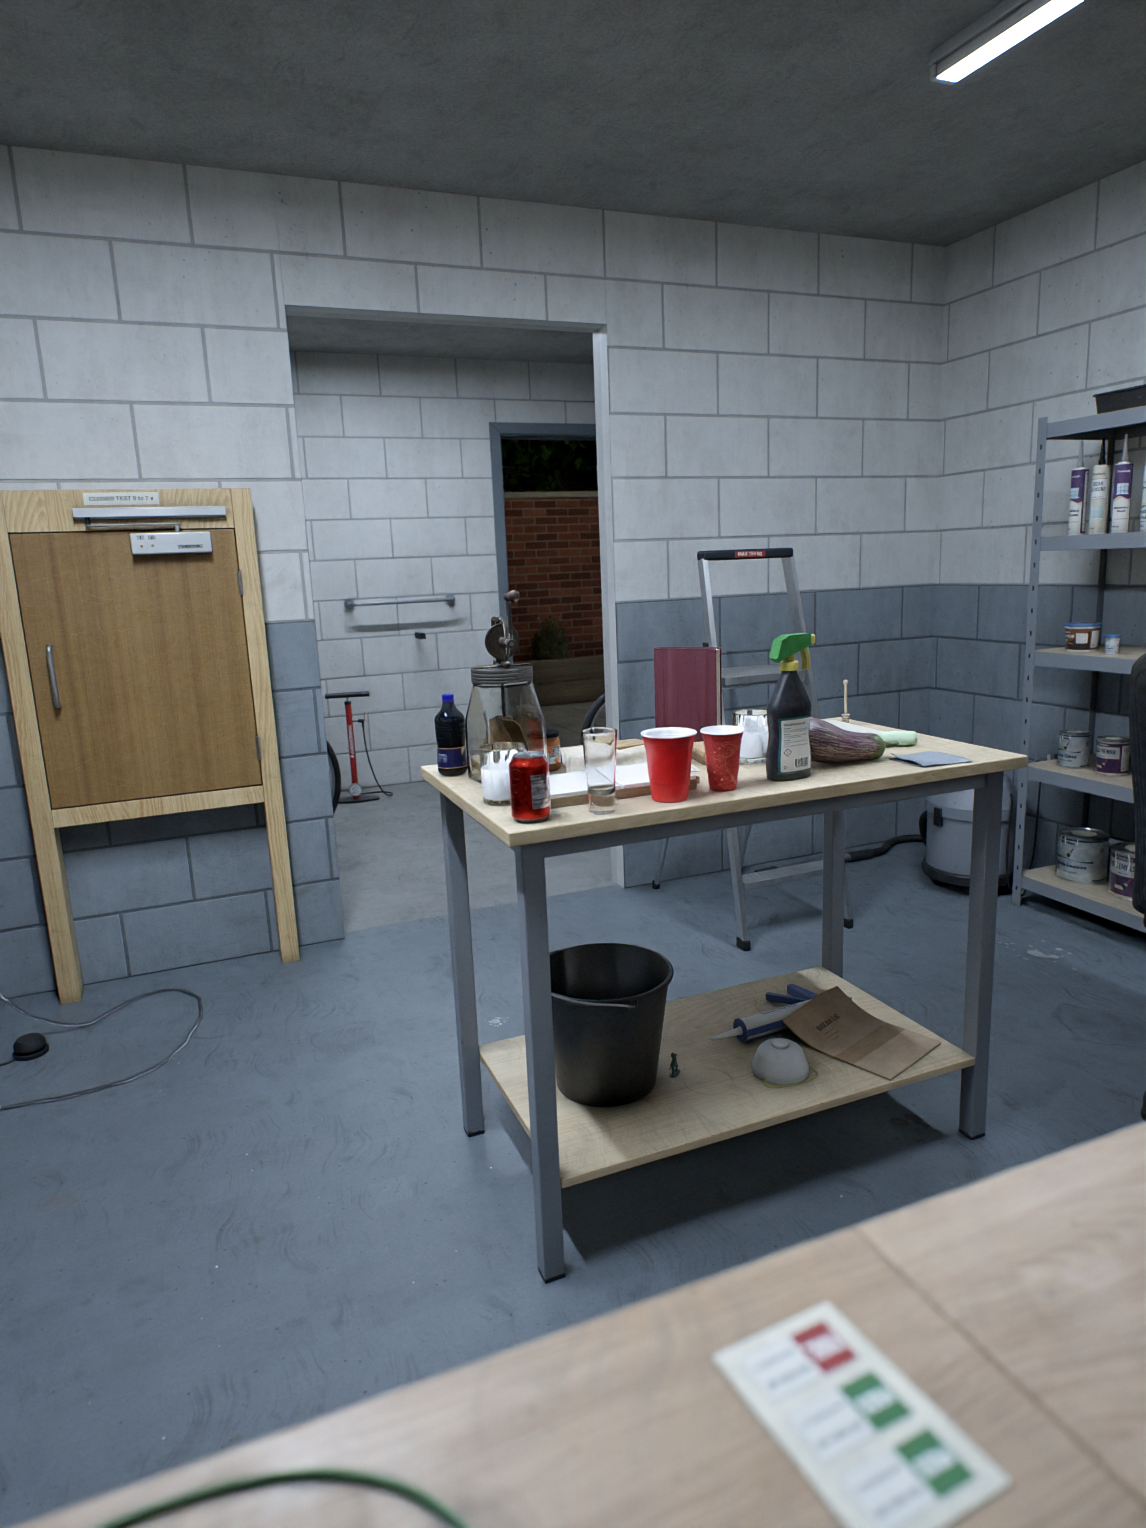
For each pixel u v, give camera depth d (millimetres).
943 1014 2667
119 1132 2258
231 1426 1463
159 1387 1539
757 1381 438
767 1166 2034
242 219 2887
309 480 5339
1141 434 3181
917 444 3973
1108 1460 395
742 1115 1874
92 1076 2519
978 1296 485
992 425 3744
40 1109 2371
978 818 1967
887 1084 1966
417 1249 1828
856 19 2188
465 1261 1791
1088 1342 454
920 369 3914
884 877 3809
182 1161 2135
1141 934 3155
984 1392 429
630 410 3465
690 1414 424
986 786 1937
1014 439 3655
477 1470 402
